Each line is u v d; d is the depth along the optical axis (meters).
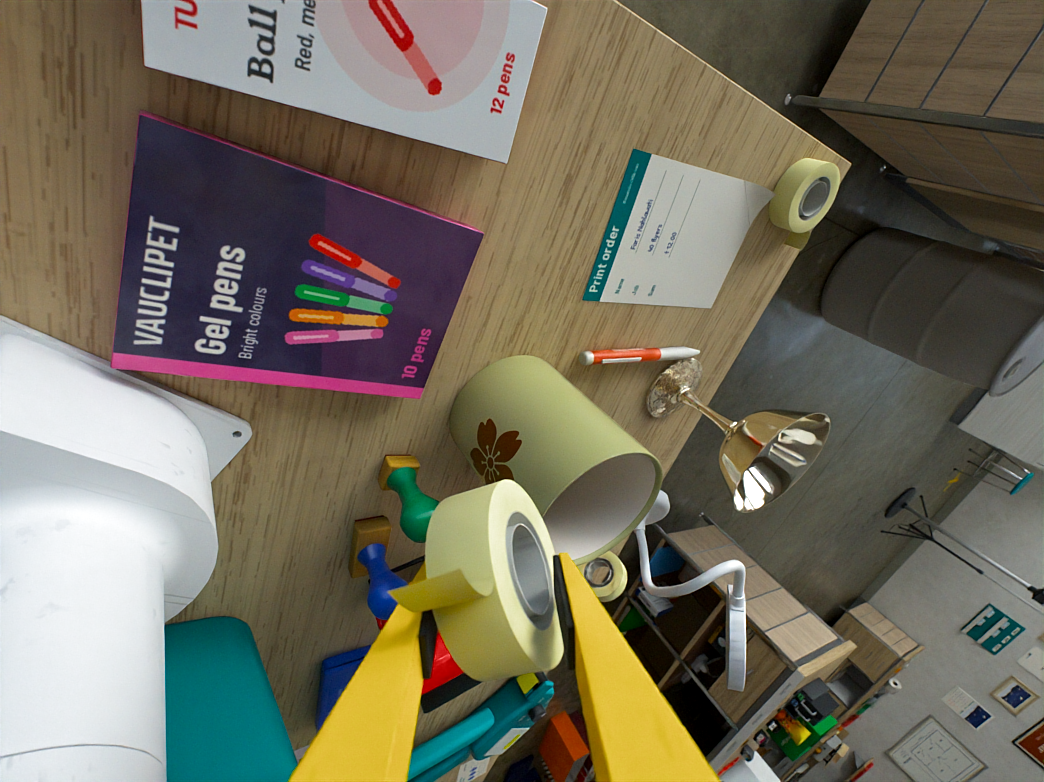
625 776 0.087
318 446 0.336
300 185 0.235
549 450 0.300
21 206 0.205
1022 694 5.973
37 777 0.132
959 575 6.470
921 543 6.790
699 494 2.898
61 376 0.222
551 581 0.165
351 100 0.220
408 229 0.270
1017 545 6.053
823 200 0.419
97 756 0.144
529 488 0.298
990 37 1.220
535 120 0.287
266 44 0.197
